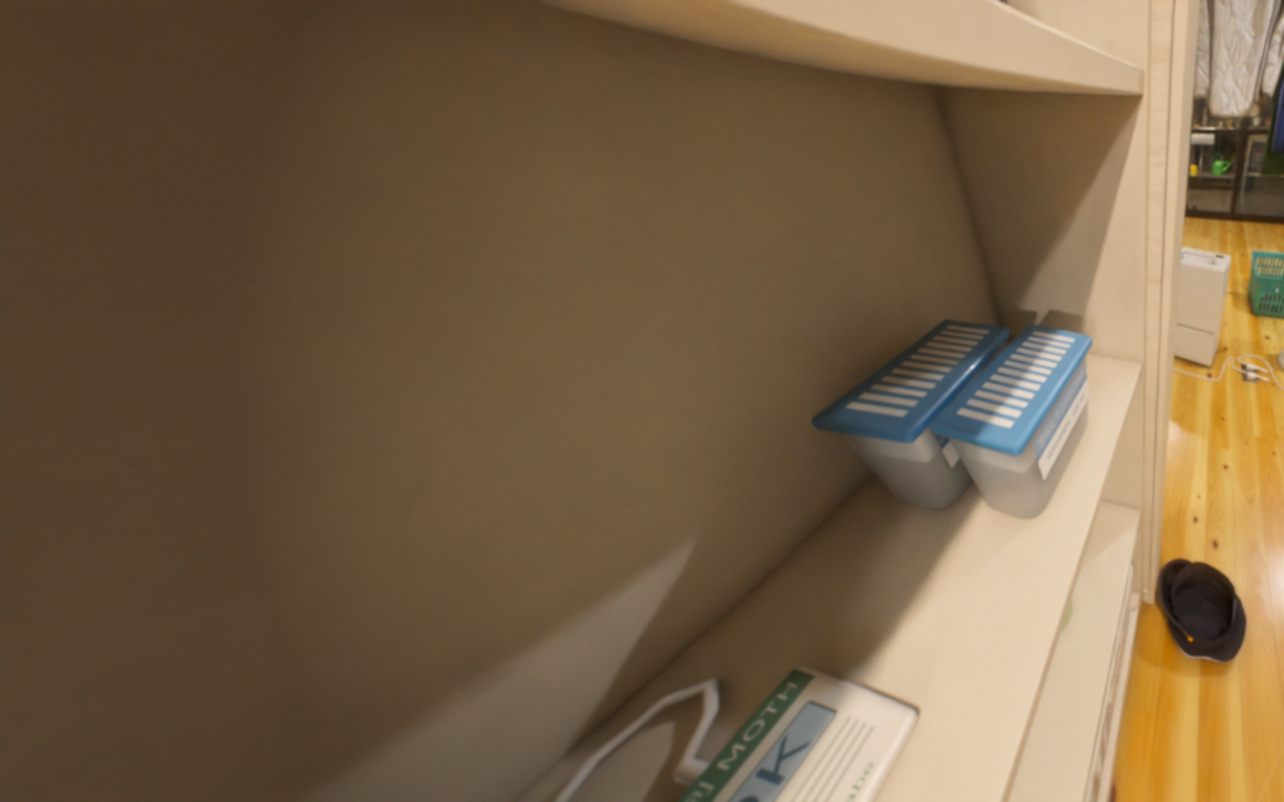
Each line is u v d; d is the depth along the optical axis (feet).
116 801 0.564
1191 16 1.127
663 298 0.744
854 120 1.016
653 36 0.727
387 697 0.639
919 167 1.221
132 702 0.555
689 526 0.817
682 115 0.752
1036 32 0.472
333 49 0.566
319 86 0.561
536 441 0.669
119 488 0.531
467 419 0.630
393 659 0.634
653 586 0.795
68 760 0.548
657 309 0.740
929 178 1.264
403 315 0.595
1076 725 1.580
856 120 1.020
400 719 0.649
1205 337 5.829
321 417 0.575
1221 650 2.883
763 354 0.876
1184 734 2.610
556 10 0.660
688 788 0.680
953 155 1.364
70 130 0.507
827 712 0.720
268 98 0.548
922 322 1.295
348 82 0.570
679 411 0.778
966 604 0.875
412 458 0.611
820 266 0.962
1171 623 3.002
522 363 0.651
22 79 0.499
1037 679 0.766
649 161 0.723
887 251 1.134
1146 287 1.514
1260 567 3.496
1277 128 7.672
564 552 0.708
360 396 0.586
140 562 0.542
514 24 0.637
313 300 0.565
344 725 0.626
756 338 0.862
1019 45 0.437
